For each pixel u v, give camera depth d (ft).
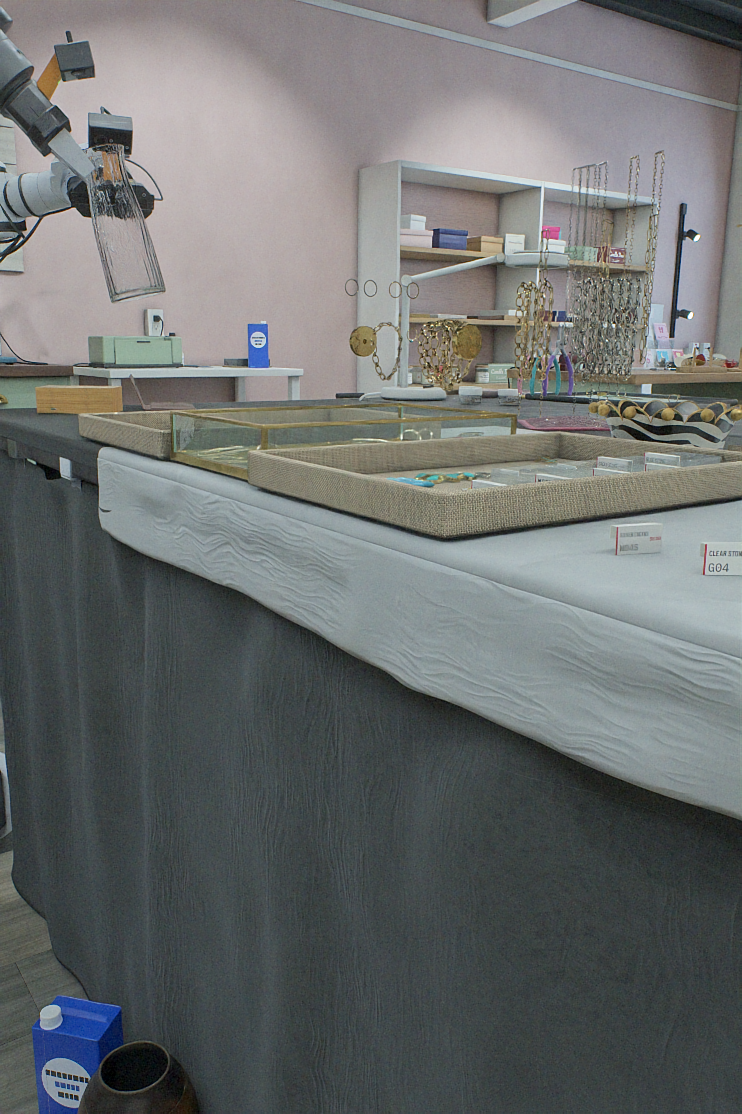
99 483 3.288
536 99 17.598
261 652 2.451
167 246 14.076
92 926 4.333
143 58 13.332
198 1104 3.352
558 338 5.164
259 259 14.986
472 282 17.531
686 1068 1.548
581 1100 1.723
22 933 5.268
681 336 21.415
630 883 1.586
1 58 3.885
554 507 1.893
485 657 1.660
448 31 16.155
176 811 3.180
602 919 1.640
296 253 15.344
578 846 1.647
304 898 2.467
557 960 1.709
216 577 2.561
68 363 13.576
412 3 15.663
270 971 2.648
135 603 3.426
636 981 1.618
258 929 2.744
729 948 1.451
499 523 1.813
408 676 1.849
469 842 1.794
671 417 2.660
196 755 3.025
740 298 21.477
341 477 2.006
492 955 1.793
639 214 18.783
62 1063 3.669
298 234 15.296
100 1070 3.096
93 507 3.579
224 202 14.457
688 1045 1.542
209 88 13.966
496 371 17.409
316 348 15.920
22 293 13.022
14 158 12.558
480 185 16.547
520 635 1.574
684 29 19.278
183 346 14.538
